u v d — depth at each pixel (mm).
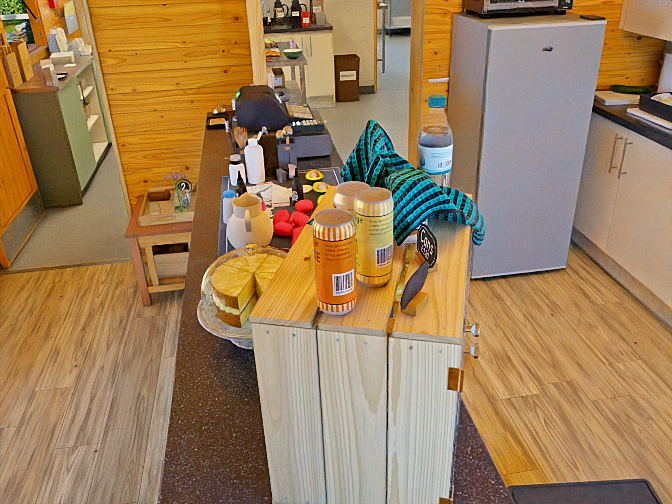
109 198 4678
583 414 2458
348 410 894
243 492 1065
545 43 2804
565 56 2849
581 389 2591
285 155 2500
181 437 1187
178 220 3168
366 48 7186
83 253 3866
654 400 2517
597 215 3386
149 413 2542
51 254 3867
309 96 6845
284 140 2561
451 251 1002
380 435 903
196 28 3173
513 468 2224
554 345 2869
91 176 5050
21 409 2587
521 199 3175
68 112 4406
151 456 2330
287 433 945
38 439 2427
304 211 2095
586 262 3564
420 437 887
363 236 865
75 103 4610
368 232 858
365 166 1076
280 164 2515
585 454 2272
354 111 6725
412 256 991
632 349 2823
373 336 819
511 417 2457
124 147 3399
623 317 3055
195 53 3230
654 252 2925
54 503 2147
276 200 2199
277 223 1936
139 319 3174
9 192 3867
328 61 6636
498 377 2678
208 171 2531
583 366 2726
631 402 2511
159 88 3283
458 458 1118
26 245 3994
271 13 6831
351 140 5791
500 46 2776
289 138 2560
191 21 3153
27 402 2625
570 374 2680
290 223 1986
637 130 2926
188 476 1100
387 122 6298
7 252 3713
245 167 2504
